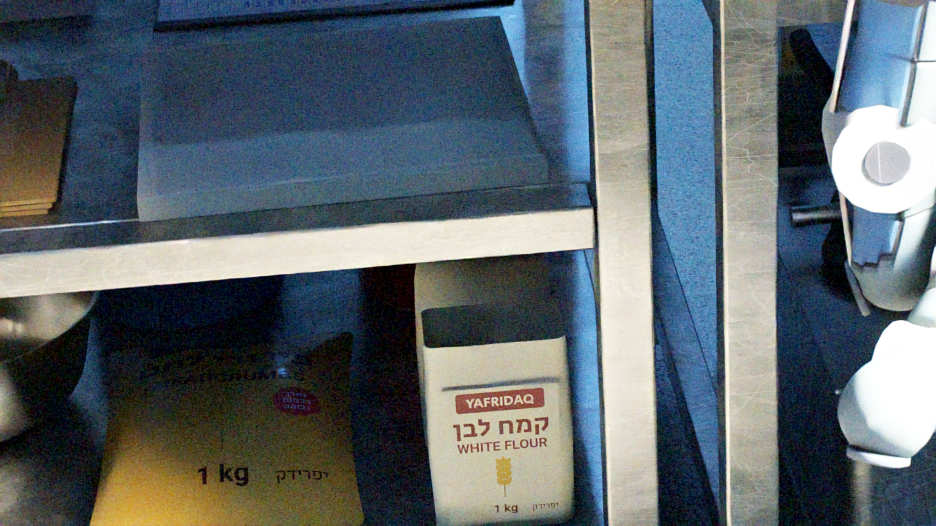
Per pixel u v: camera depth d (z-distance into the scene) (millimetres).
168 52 2037
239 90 1955
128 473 1956
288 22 2134
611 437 1854
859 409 584
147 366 2100
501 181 1805
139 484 1941
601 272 1793
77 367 2114
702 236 2841
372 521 1970
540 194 1792
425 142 1842
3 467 2079
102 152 1907
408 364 2197
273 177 1802
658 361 2585
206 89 1961
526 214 1769
